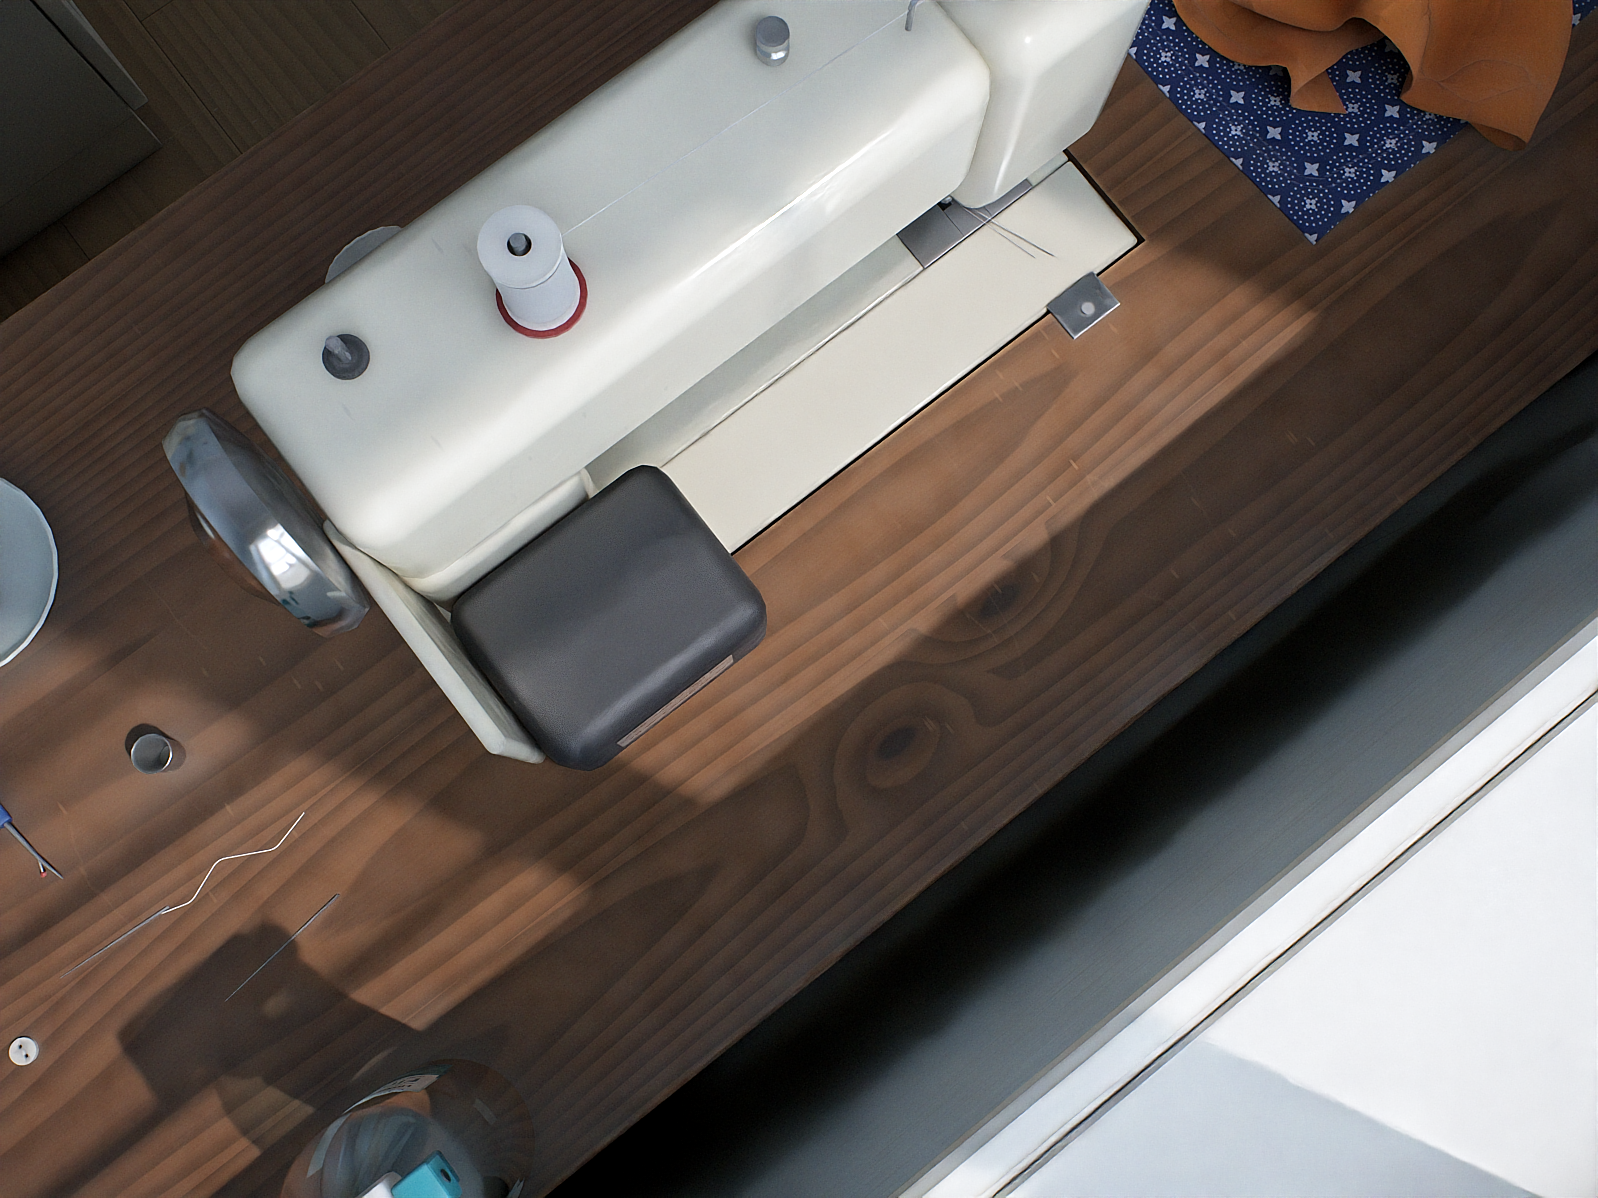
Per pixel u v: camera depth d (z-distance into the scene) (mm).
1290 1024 449
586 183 527
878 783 709
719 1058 1310
